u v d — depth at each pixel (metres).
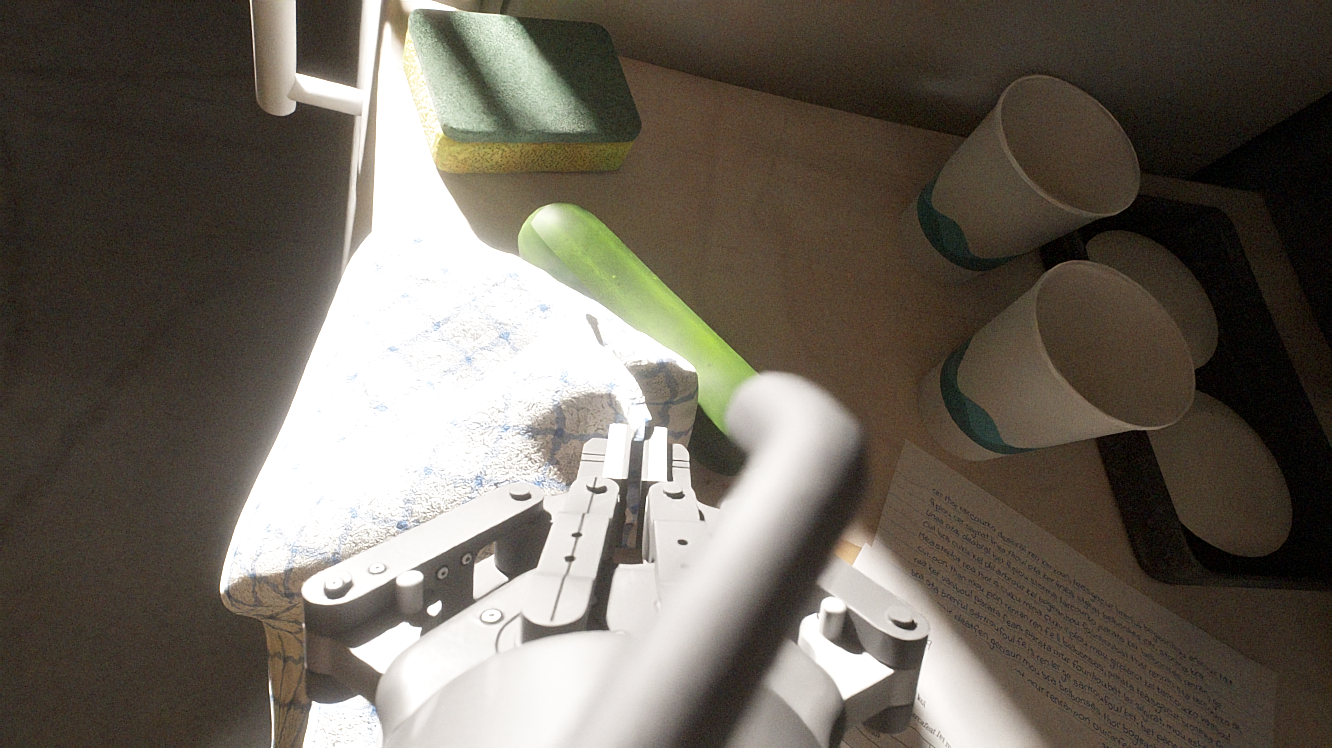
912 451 0.437
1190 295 0.546
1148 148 0.656
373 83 0.533
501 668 0.124
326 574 0.174
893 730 0.180
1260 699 0.454
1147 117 0.622
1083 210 0.458
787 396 0.053
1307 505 0.522
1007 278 0.521
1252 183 0.684
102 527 1.080
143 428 1.136
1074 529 0.459
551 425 0.267
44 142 1.237
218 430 1.167
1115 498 0.480
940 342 0.477
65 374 1.131
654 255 0.422
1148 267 0.542
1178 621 0.458
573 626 0.156
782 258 0.456
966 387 0.413
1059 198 0.476
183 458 1.139
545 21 0.410
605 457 0.233
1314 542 0.516
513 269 0.348
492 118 0.375
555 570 0.173
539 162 0.403
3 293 1.144
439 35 0.382
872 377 0.447
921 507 0.422
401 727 0.129
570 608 0.158
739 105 0.489
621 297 0.354
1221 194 0.642
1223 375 0.554
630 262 0.362
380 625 0.173
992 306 0.506
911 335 0.471
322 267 1.312
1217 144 0.661
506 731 0.112
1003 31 0.530
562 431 0.267
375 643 0.168
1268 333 0.547
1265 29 0.559
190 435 1.152
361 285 0.357
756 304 0.436
